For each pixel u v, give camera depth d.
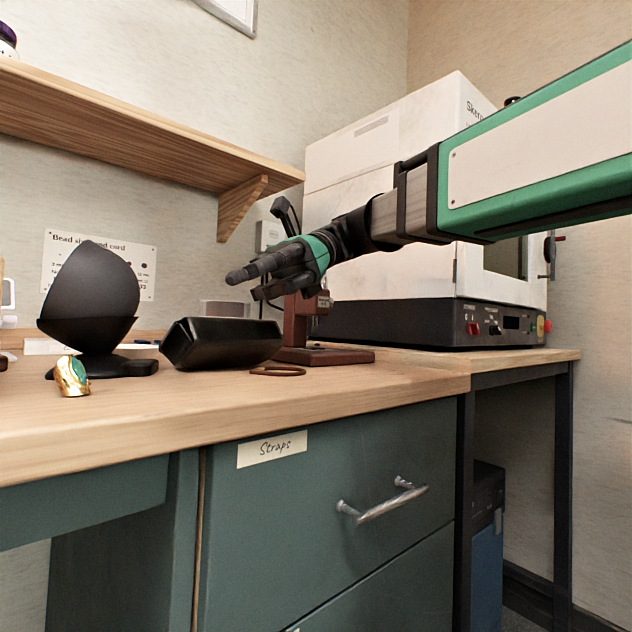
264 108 1.070
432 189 0.380
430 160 0.385
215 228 0.964
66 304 0.370
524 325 0.923
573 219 0.323
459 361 0.606
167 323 0.880
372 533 0.424
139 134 0.667
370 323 0.831
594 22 1.062
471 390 0.621
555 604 0.995
